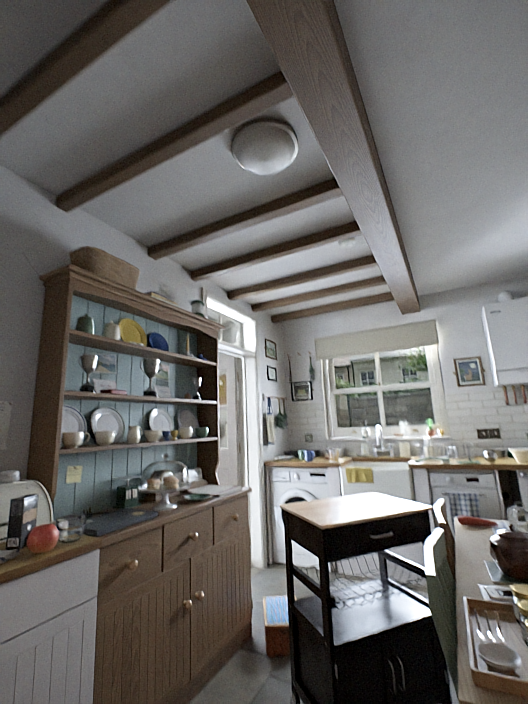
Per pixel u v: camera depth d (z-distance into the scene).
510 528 1.094
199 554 1.760
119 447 1.700
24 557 0.980
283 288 3.171
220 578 1.879
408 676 1.340
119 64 1.161
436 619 0.819
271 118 1.393
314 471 3.131
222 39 1.099
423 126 1.463
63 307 1.568
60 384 1.479
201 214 2.016
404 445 3.204
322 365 3.908
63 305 1.571
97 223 2.009
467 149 1.599
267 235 2.271
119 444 1.749
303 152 1.583
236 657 1.885
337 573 2.896
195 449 2.463
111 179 1.611
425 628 1.405
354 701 1.245
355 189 1.594
